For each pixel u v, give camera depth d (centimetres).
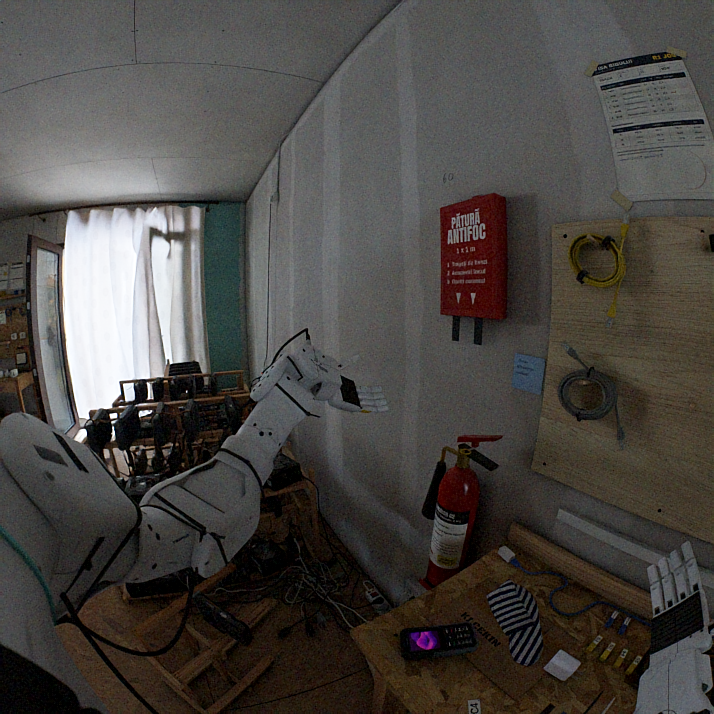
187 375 203.9
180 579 102.7
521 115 51.5
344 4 75.0
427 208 82.6
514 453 64.5
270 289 246.3
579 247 45.3
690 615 12.3
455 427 81.2
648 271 36.0
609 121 35.5
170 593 107.7
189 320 313.6
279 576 134.1
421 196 84.1
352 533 147.1
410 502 101.4
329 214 138.9
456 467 70.1
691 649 7.7
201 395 193.1
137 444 115.0
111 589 100.0
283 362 56.5
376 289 109.9
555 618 37.9
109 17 46.9
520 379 62.4
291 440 228.7
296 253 183.5
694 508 27.5
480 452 73.6
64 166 153.2
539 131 49.1
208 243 327.1
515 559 54.7
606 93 33.6
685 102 20.6
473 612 43.6
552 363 54.1
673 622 13.8
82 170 171.6
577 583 44.5
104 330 266.9
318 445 176.8
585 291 46.7
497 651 34.1
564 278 50.1
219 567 33.4
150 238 251.0
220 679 71.2
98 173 187.1
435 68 69.0
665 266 33.2
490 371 69.8
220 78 116.4
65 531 11.2
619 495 41.1
